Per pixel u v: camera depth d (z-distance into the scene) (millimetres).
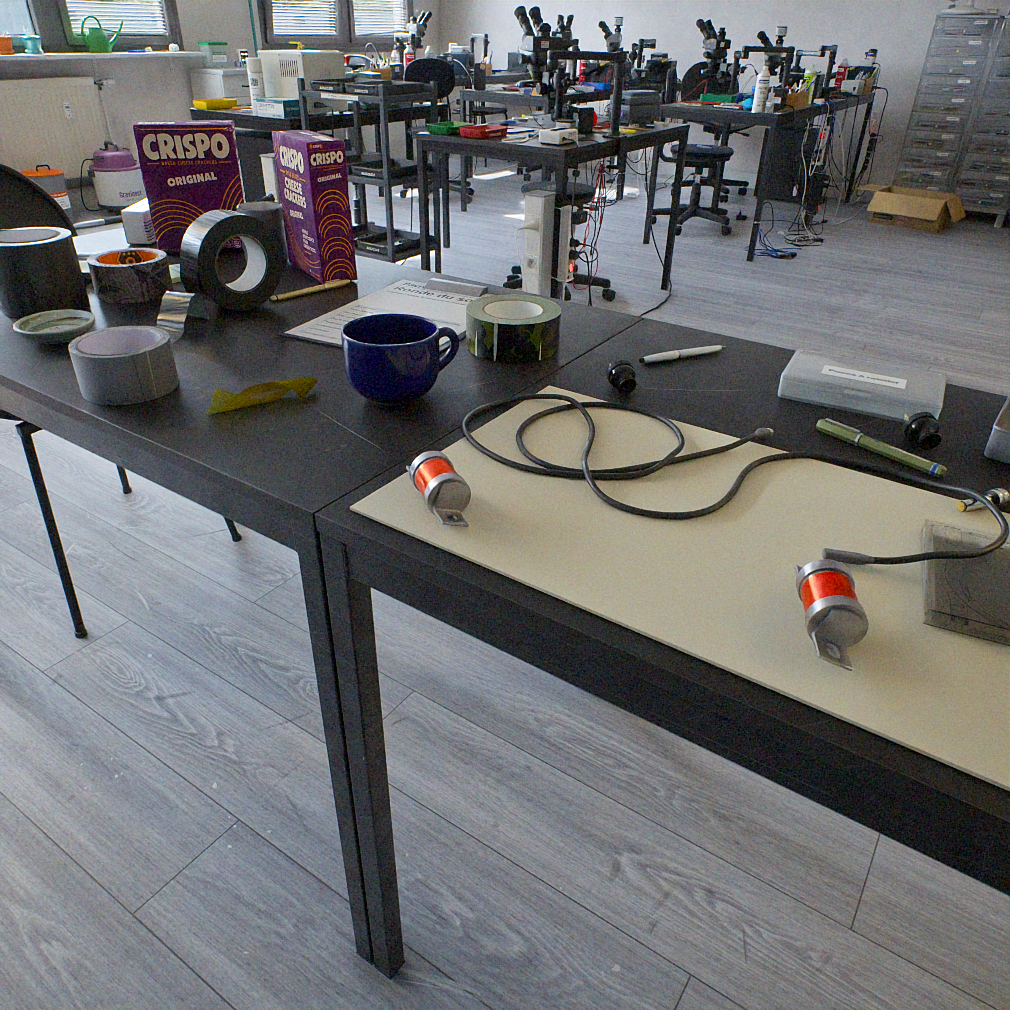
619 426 833
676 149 4732
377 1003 1031
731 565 622
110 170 4827
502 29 7012
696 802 1308
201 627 1657
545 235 2786
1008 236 5023
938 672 522
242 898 1150
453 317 1130
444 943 1100
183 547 1905
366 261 1396
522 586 599
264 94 3432
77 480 2168
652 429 828
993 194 5175
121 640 1618
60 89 4742
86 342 885
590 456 774
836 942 1112
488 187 6144
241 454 771
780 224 5195
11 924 1110
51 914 1124
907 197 5081
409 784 1327
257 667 1559
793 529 668
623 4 6348
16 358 973
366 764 830
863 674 519
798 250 4593
